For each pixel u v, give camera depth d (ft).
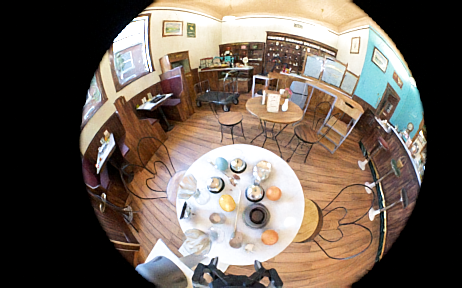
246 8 4.632
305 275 0.996
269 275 0.229
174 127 6.010
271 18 6.207
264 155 1.756
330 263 1.065
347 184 3.518
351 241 1.438
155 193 2.807
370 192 2.794
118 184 1.694
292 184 1.390
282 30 7.448
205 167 1.520
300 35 7.283
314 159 4.659
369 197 2.648
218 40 9.437
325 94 7.053
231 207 1.007
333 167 4.292
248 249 0.724
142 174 3.212
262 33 8.456
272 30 7.790
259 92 8.829
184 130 5.789
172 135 5.421
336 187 3.499
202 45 7.596
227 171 1.506
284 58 10.673
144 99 4.306
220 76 10.239
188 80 7.263
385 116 4.789
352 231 1.784
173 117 6.314
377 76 2.831
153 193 2.773
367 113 5.925
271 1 2.831
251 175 1.483
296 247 1.996
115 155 2.490
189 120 6.598
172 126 5.979
